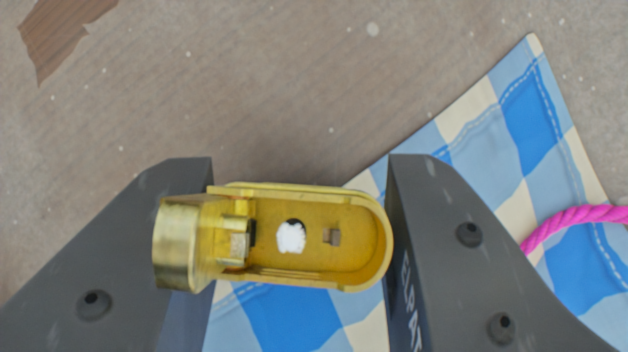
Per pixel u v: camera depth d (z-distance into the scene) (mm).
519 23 115
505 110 117
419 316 62
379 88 133
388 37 132
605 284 101
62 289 76
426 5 128
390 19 132
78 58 164
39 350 66
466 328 53
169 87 153
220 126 148
